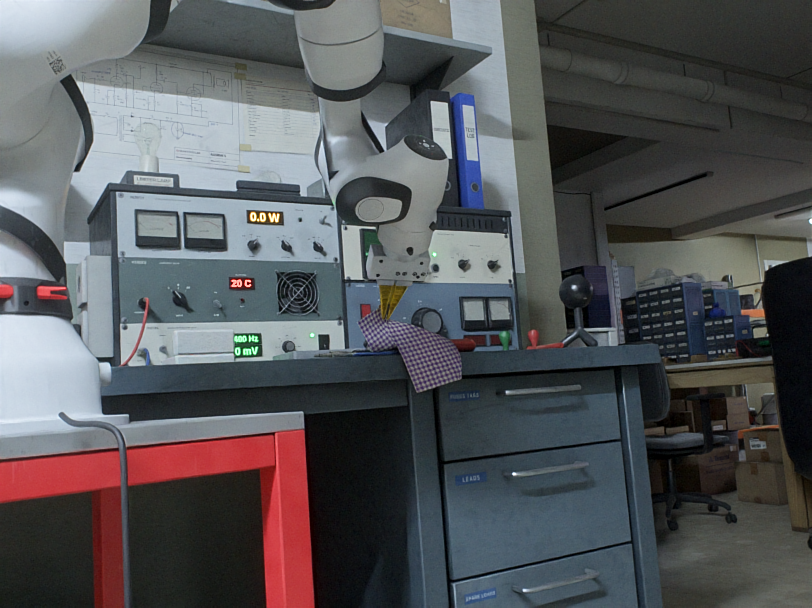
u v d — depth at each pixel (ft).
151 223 5.131
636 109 14.394
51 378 2.108
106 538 3.171
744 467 15.281
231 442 2.104
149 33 2.597
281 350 5.467
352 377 4.184
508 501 4.772
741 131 16.030
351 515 5.582
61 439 1.807
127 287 5.003
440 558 4.456
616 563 5.134
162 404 3.829
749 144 16.993
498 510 4.726
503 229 6.621
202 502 6.103
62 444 1.807
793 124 16.874
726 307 17.716
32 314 2.283
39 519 5.517
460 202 6.652
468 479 4.648
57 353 2.161
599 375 5.293
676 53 14.987
